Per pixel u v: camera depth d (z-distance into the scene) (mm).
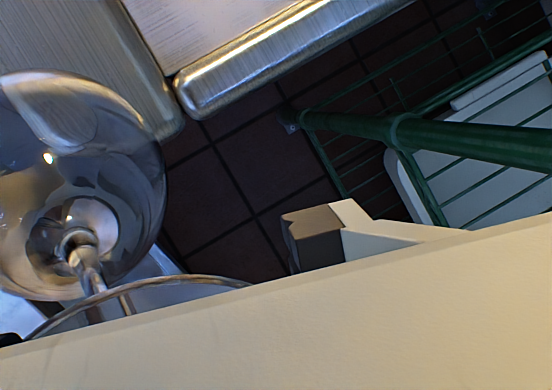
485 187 1083
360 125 701
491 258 79
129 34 357
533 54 898
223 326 76
